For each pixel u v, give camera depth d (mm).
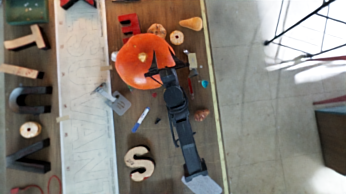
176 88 568
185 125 627
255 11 1873
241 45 1814
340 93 1880
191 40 937
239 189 1657
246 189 1664
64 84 839
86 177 807
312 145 1783
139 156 847
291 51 1869
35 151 765
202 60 932
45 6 850
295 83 1835
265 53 1834
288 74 1837
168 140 870
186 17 948
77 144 818
